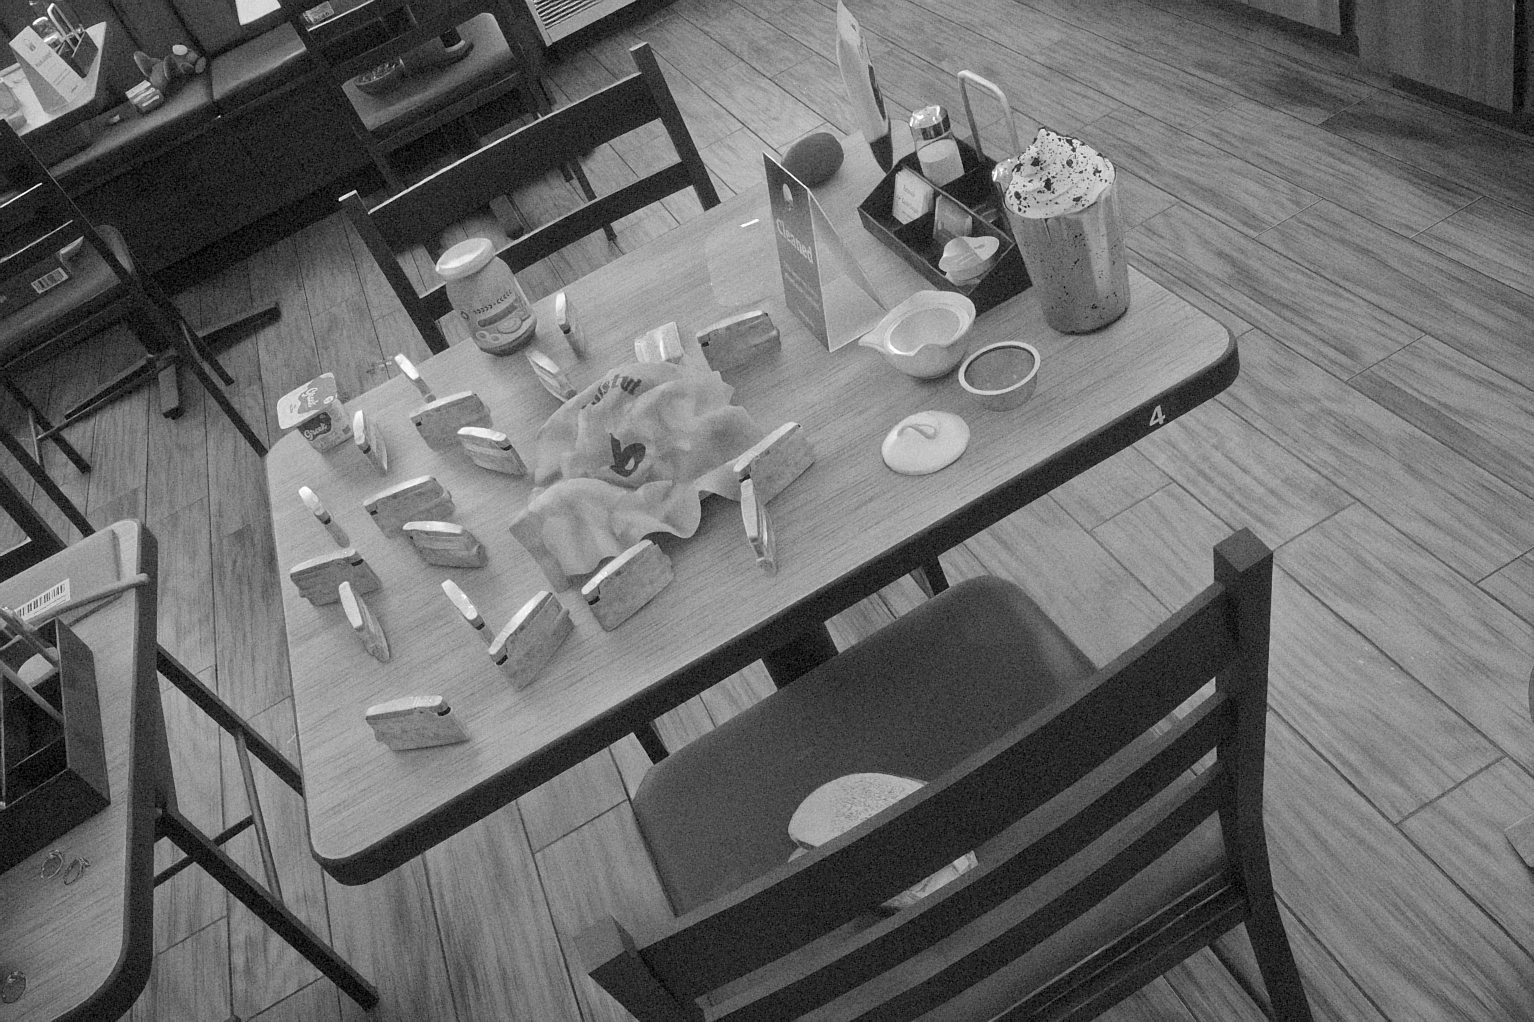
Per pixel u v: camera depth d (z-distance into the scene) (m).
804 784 1.117
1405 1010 1.281
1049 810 1.019
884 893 0.682
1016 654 1.143
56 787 0.964
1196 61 2.806
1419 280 2.056
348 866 0.870
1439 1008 1.272
